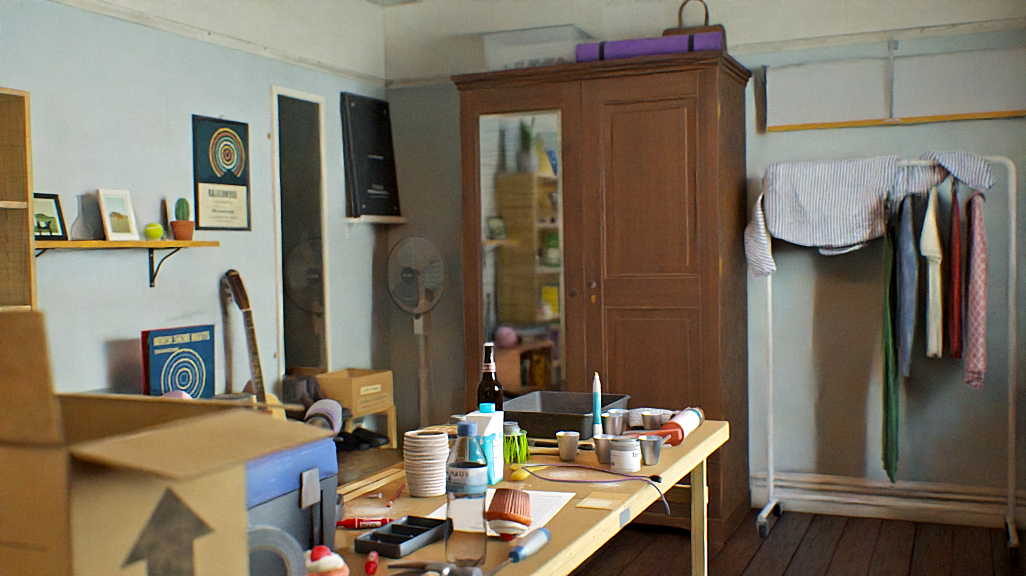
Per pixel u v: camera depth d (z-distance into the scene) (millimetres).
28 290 2941
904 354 3878
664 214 4127
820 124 4363
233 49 4218
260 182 4379
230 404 1000
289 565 1249
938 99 4180
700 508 2488
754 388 4611
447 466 1460
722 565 3802
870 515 4410
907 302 3841
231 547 973
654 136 4130
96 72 3548
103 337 3576
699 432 2487
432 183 5233
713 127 4027
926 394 4317
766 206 4231
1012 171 3854
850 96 4319
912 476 4354
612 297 4227
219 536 958
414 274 4938
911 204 3922
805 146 4475
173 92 3896
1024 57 4046
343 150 4968
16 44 3246
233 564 976
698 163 4060
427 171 5241
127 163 3680
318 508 1485
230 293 4199
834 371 4466
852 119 4320
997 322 4195
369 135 5082
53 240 3211
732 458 4269
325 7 4829
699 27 4490
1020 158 4134
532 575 1432
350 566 1478
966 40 4196
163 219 3846
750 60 4555
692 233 4088
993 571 3676
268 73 4431
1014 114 4059
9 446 816
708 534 4099
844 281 4433
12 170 2947
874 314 4389
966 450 4263
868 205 4015
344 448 4641
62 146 3413
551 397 2777
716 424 2594
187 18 3967
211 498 948
